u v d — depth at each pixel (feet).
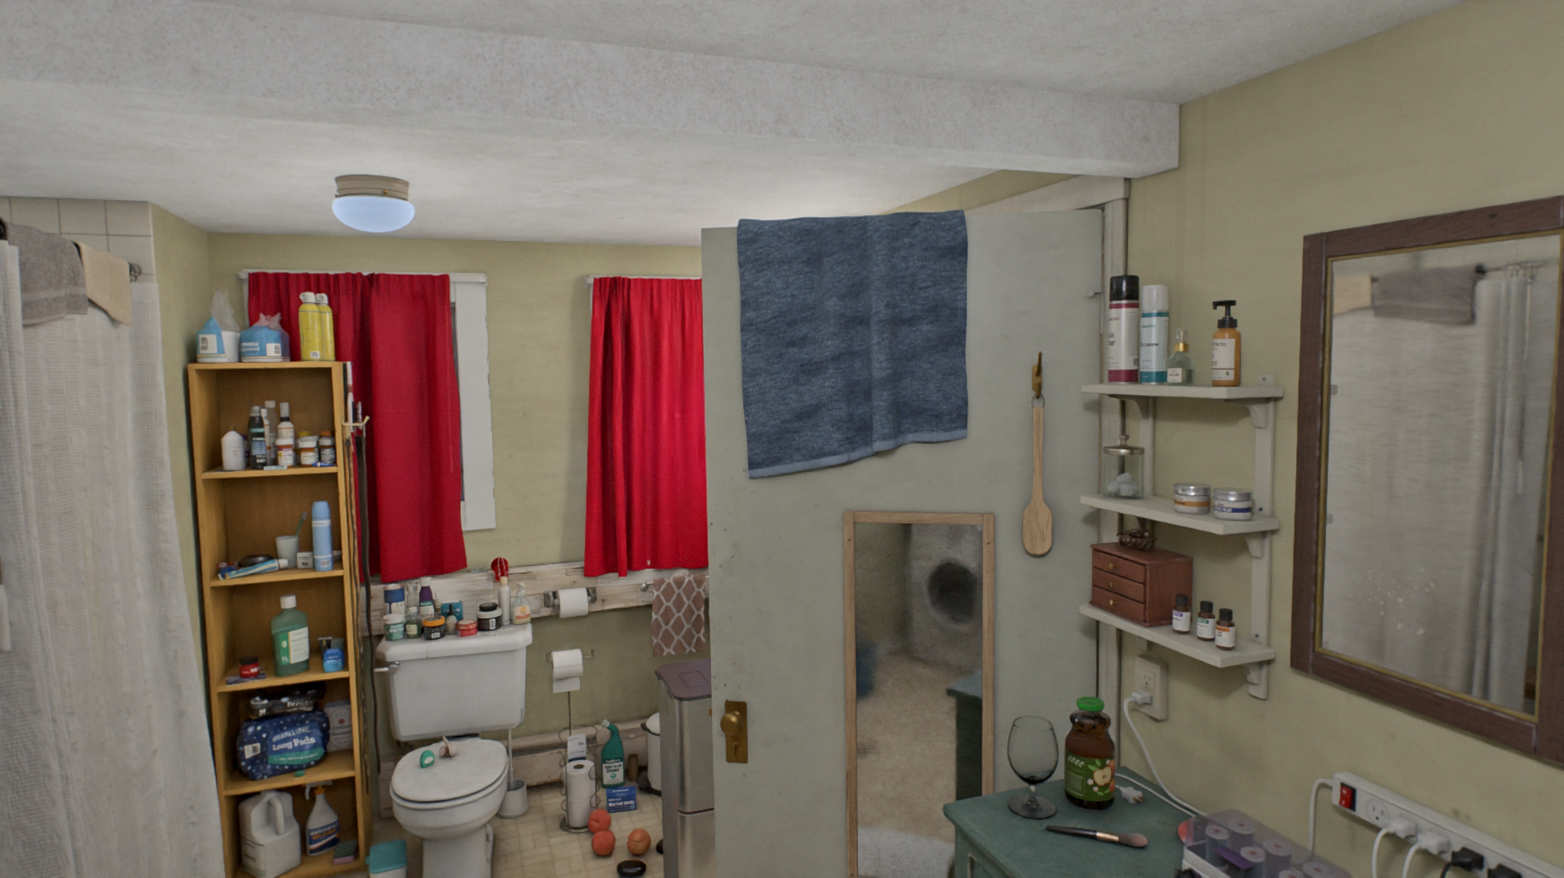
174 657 8.371
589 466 11.498
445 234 10.621
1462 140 4.074
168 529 8.290
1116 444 6.227
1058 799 5.833
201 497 9.076
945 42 4.451
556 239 11.201
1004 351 6.525
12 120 5.545
